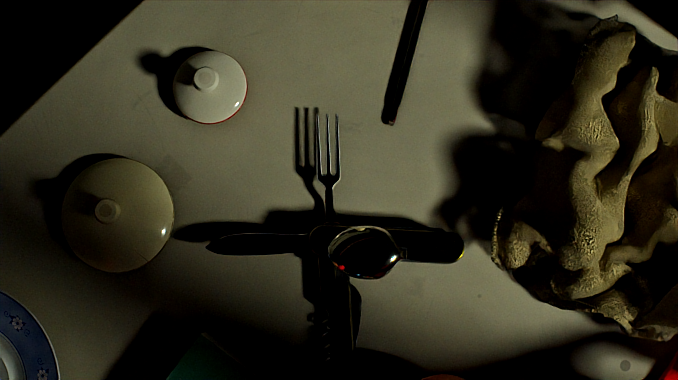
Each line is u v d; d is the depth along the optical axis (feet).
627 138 1.773
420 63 1.905
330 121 1.885
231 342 1.824
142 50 1.895
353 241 1.748
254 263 1.845
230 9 1.910
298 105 1.888
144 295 1.831
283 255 1.848
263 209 1.859
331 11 1.915
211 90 1.789
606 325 1.846
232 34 1.903
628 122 1.774
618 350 1.841
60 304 1.825
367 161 1.877
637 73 1.910
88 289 1.830
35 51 4.363
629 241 1.784
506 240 1.761
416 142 1.884
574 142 1.793
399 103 1.875
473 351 1.834
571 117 1.765
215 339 1.810
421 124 1.889
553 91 1.905
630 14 1.931
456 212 1.868
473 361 1.831
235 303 1.834
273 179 1.867
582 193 1.800
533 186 1.818
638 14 1.932
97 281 1.832
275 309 1.835
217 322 1.828
